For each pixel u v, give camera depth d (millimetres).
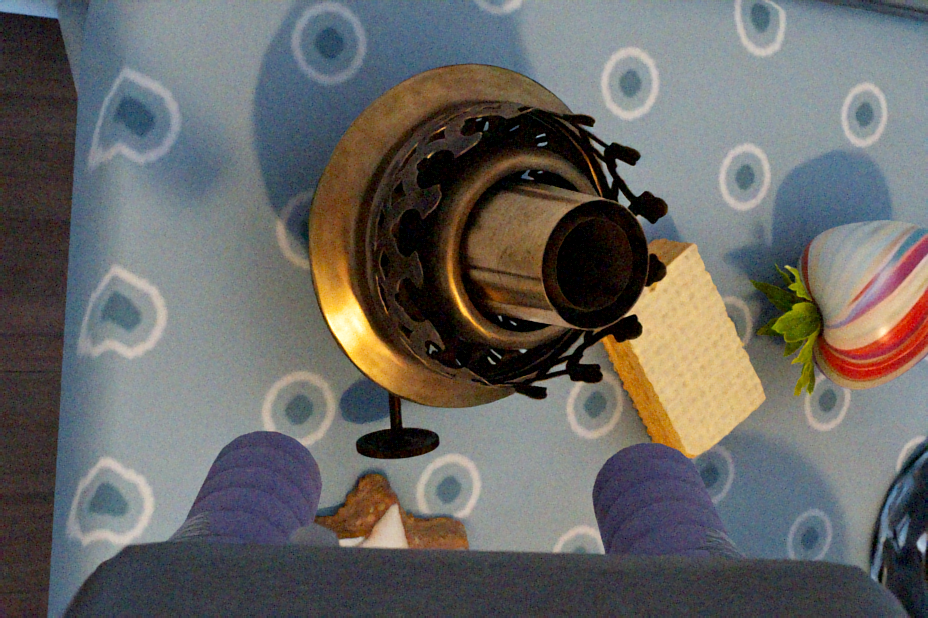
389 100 261
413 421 318
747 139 356
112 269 279
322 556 52
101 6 283
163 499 290
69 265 301
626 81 334
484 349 273
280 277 296
